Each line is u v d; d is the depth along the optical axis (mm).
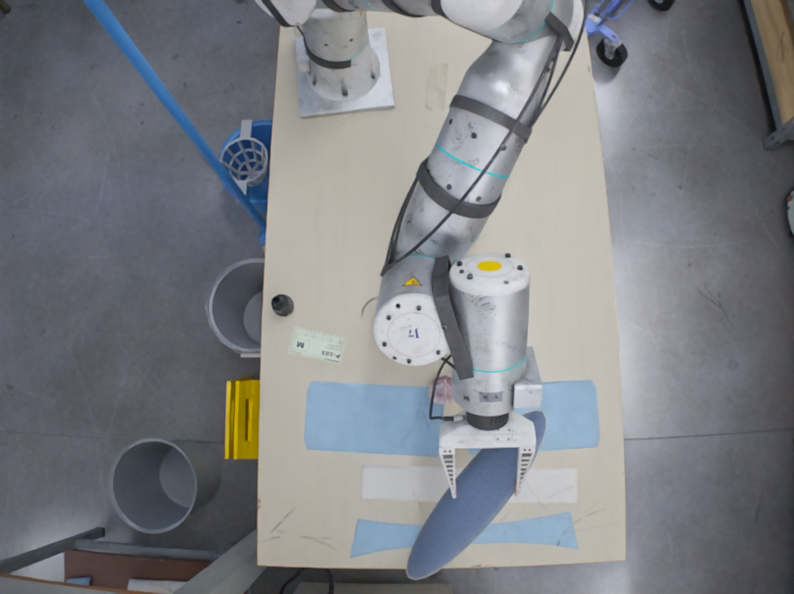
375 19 1258
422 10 675
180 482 1850
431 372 1102
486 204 723
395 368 1104
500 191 731
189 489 1845
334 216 1166
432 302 675
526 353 734
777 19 2023
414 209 748
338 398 1095
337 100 1196
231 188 1382
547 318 1118
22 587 1099
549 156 1185
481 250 1147
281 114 1214
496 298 659
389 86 1207
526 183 1173
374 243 1154
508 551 1033
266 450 1078
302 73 1217
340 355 1110
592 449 1067
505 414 775
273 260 1150
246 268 1774
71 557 1600
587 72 1224
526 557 1030
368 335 1118
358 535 1044
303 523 1050
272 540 1044
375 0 707
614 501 1046
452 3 588
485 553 1033
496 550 1034
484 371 708
